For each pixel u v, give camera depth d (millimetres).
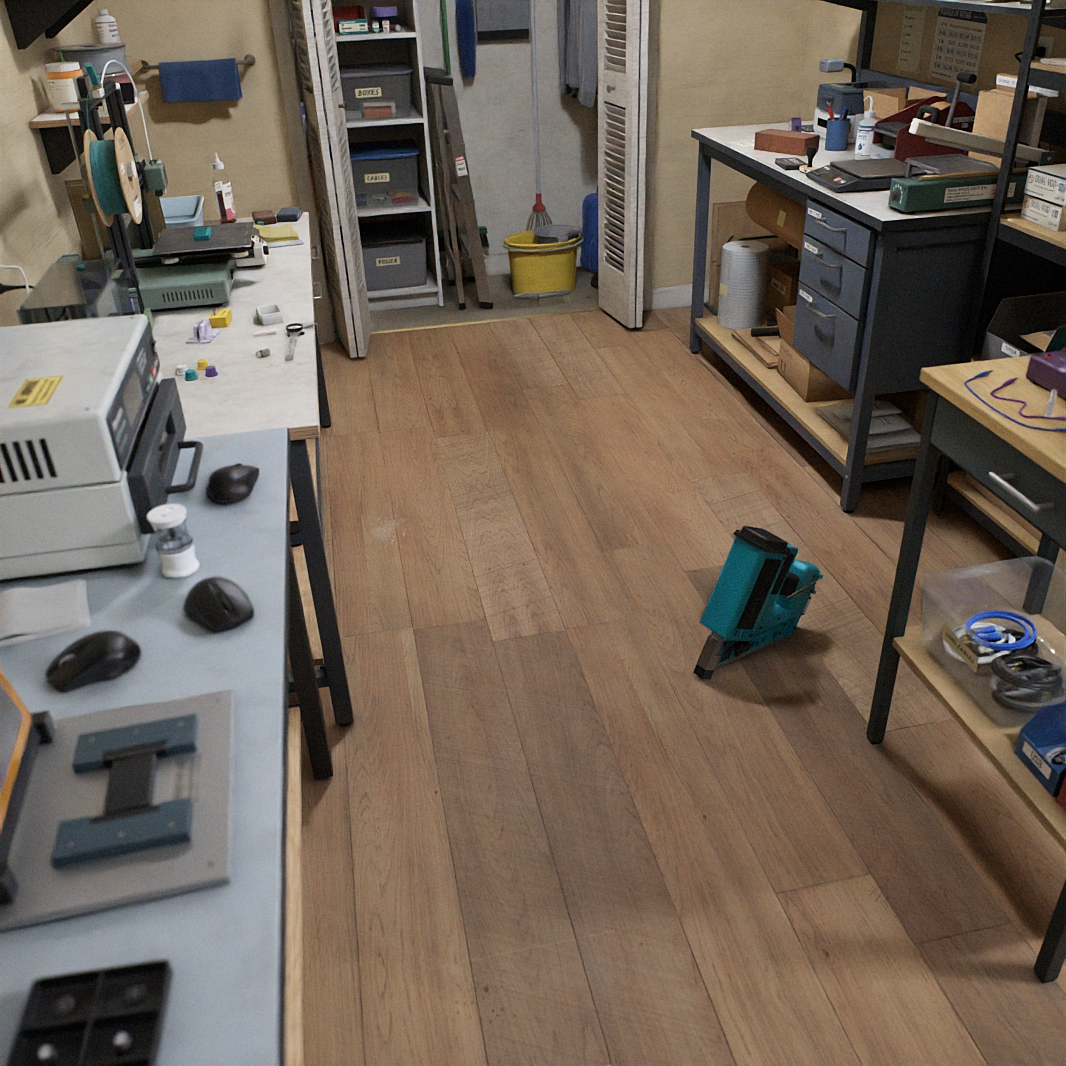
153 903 888
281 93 3872
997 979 1666
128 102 2761
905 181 2546
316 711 2005
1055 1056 1549
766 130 3341
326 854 1941
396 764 2146
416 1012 1650
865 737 2172
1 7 2455
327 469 3350
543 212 5031
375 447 3482
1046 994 1639
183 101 3740
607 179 4315
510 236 4847
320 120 3698
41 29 2524
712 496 3108
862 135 3102
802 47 4201
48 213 2624
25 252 2387
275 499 1523
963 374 1704
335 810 2039
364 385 3967
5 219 2273
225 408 1926
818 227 2864
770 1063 1555
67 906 869
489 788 2078
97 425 1249
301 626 1895
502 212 5057
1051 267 2756
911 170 2728
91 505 1301
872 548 2823
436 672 2410
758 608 2289
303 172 4023
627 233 4190
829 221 2796
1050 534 1481
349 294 4045
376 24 4168
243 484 1520
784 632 2464
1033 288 2778
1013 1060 1546
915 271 2673
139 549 1348
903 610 1965
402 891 1860
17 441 1238
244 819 970
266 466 1620
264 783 1010
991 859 1880
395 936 1777
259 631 1233
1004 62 3010
